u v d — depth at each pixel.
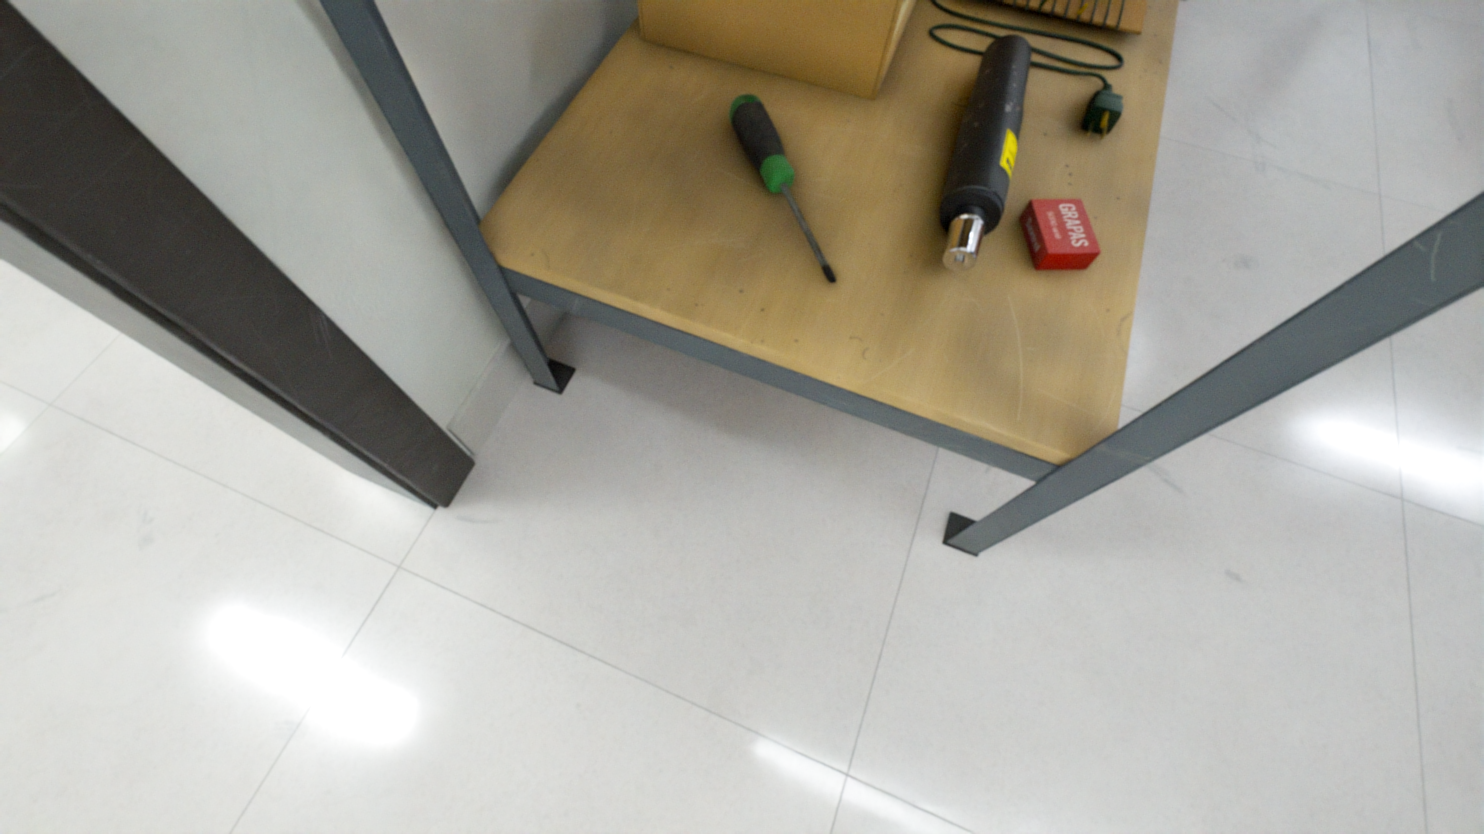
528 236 0.510
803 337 0.468
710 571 0.640
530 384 0.734
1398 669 0.602
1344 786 0.559
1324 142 0.918
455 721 0.578
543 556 0.646
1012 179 0.540
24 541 0.650
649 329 0.509
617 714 0.581
